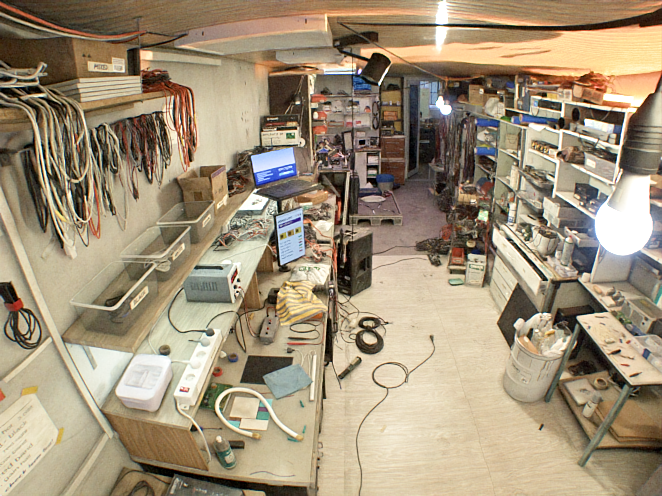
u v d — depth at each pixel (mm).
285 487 1459
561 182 2759
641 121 290
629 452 1751
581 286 2437
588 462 1716
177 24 1036
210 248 2256
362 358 2863
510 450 1893
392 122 7312
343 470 1903
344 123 6771
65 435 847
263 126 3748
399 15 1158
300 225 2470
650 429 1663
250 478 1122
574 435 1897
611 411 1506
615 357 1545
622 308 1888
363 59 1767
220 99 2421
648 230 316
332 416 2316
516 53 1889
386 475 1852
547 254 2729
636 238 318
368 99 6759
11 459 701
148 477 1065
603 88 2022
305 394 1531
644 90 1977
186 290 1658
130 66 896
